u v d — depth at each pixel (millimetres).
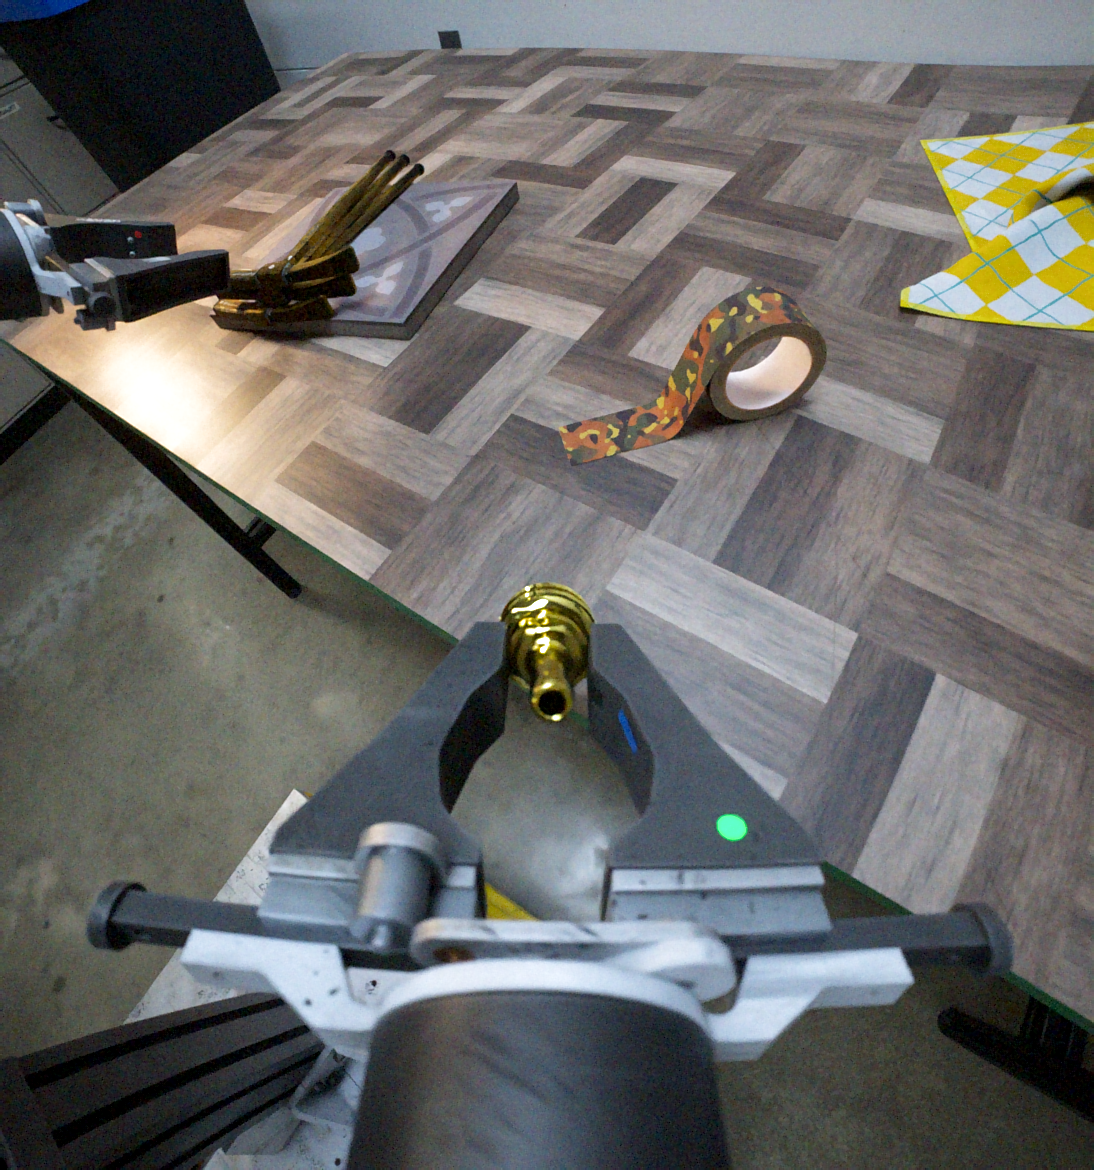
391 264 416
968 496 259
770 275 361
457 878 103
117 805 1125
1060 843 186
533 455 316
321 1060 399
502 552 289
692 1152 62
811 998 89
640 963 81
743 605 254
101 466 1706
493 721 159
